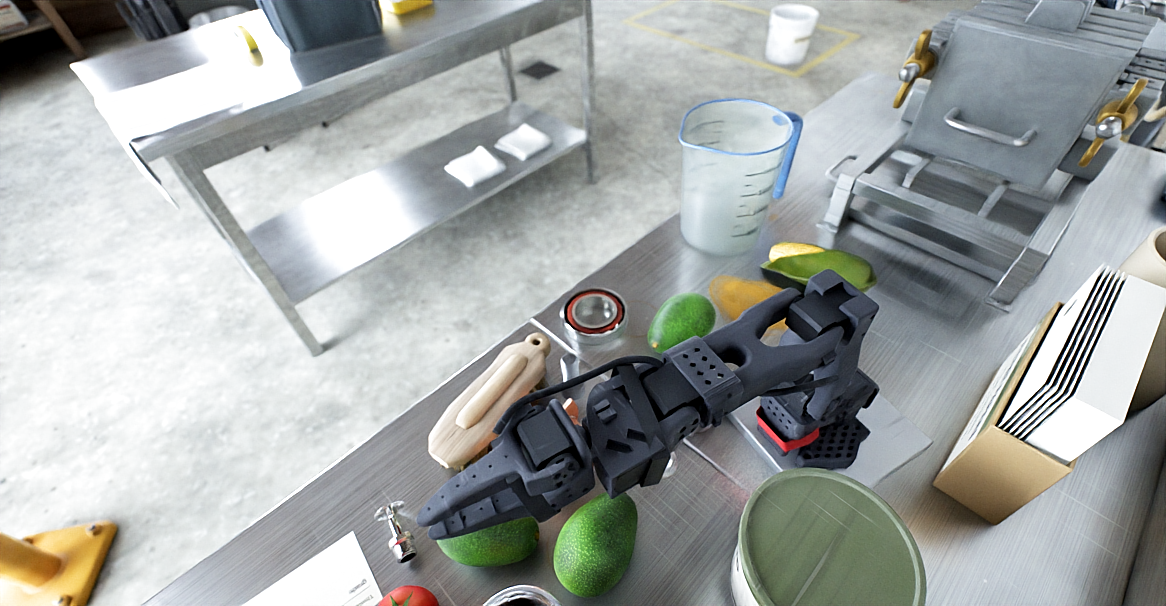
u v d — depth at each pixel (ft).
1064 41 1.979
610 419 1.076
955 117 2.363
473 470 0.981
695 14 12.660
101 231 7.766
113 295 6.820
